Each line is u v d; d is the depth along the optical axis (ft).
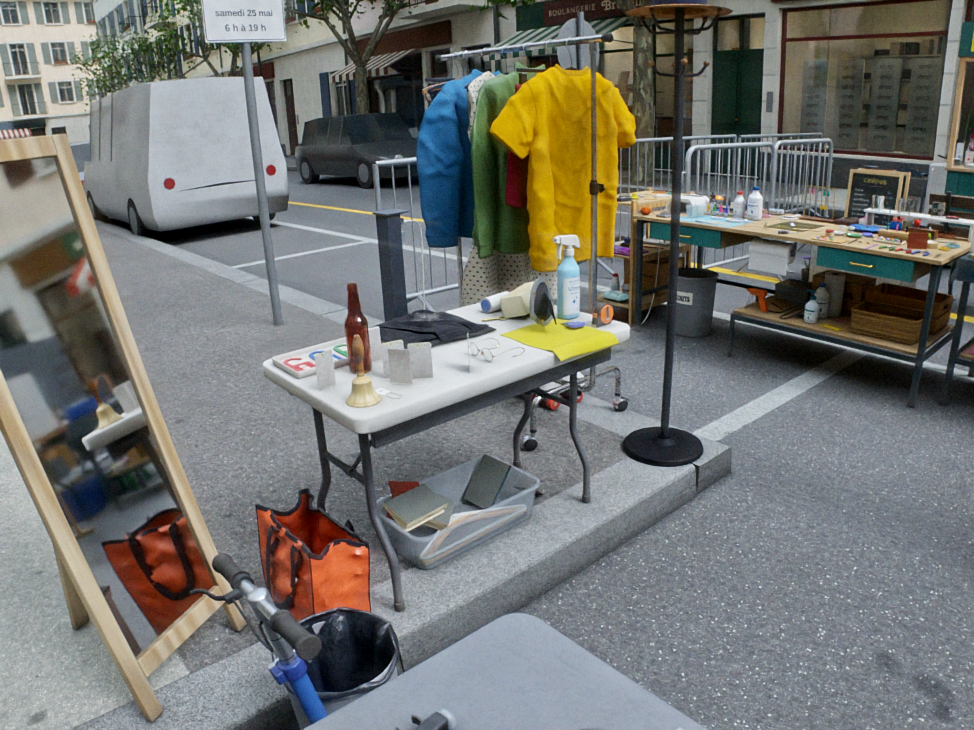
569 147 7.928
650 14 7.118
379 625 4.885
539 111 7.473
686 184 15.645
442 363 6.008
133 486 4.975
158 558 5.107
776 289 13.205
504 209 8.386
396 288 11.409
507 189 8.001
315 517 5.926
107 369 4.863
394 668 4.426
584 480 7.493
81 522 4.524
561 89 7.615
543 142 7.532
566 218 8.223
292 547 5.196
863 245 10.446
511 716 2.432
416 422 5.495
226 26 12.091
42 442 4.316
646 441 8.668
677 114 7.200
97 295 4.830
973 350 10.144
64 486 4.434
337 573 5.242
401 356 5.494
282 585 5.398
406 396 5.356
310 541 6.140
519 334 6.662
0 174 4.161
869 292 11.588
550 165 7.734
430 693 2.552
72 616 5.664
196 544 5.484
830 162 20.422
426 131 8.509
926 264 10.162
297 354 6.306
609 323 6.871
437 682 2.606
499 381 5.786
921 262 9.958
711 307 13.860
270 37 12.689
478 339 6.580
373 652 5.033
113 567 4.719
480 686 2.579
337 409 5.186
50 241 4.488
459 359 6.085
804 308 12.589
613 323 6.892
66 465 4.467
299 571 5.236
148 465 5.129
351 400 5.220
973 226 9.521
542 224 7.881
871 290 11.595
